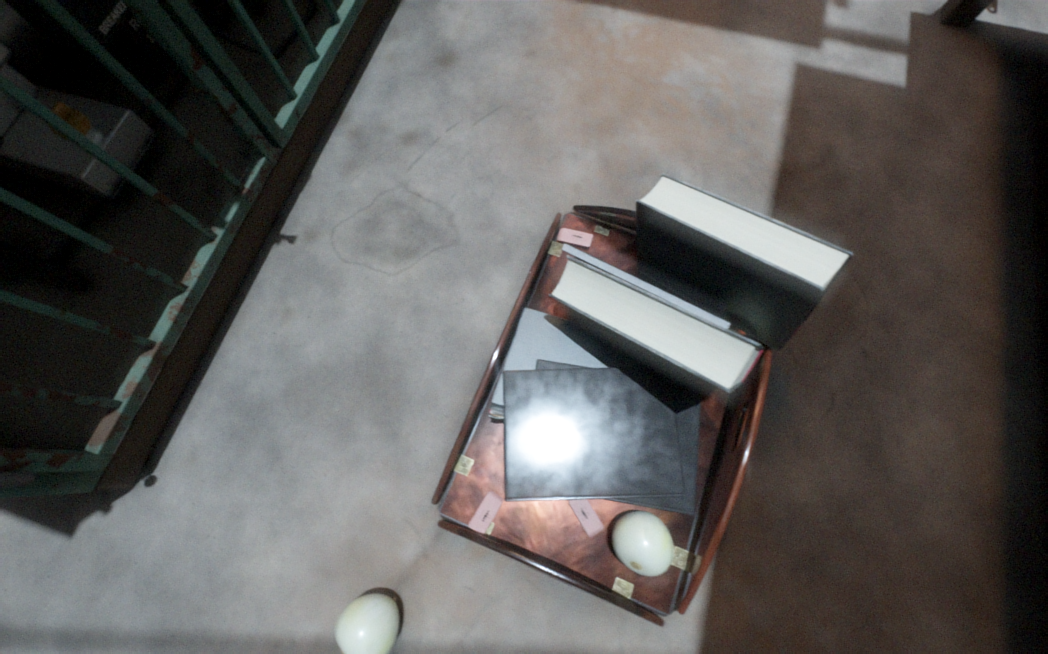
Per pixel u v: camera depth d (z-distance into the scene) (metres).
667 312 0.459
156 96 0.704
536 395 0.554
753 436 0.526
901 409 0.629
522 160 0.761
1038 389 0.635
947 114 0.777
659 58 0.822
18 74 0.606
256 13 0.787
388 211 0.734
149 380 0.564
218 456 0.622
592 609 0.561
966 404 0.630
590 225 0.709
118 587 0.575
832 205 0.727
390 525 0.593
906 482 0.600
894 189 0.734
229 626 0.560
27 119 0.617
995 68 0.806
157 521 0.598
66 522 0.599
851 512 0.590
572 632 0.554
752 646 0.547
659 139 0.770
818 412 0.629
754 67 0.814
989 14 0.844
